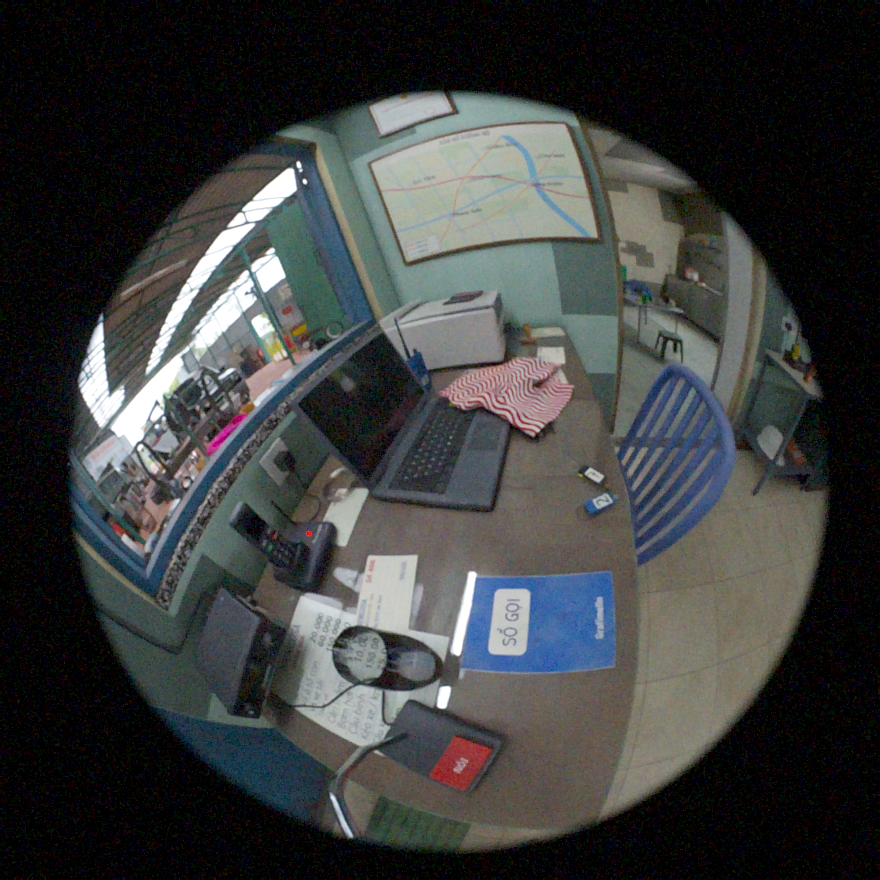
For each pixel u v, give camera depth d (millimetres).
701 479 345
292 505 591
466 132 332
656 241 2327
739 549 671
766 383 600
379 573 394
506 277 877
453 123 296
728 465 258
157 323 3220
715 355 1813
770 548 542
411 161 475
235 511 301
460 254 835
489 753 154
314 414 407
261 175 1123
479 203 622
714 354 1832
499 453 480
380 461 524
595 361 1052
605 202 489
